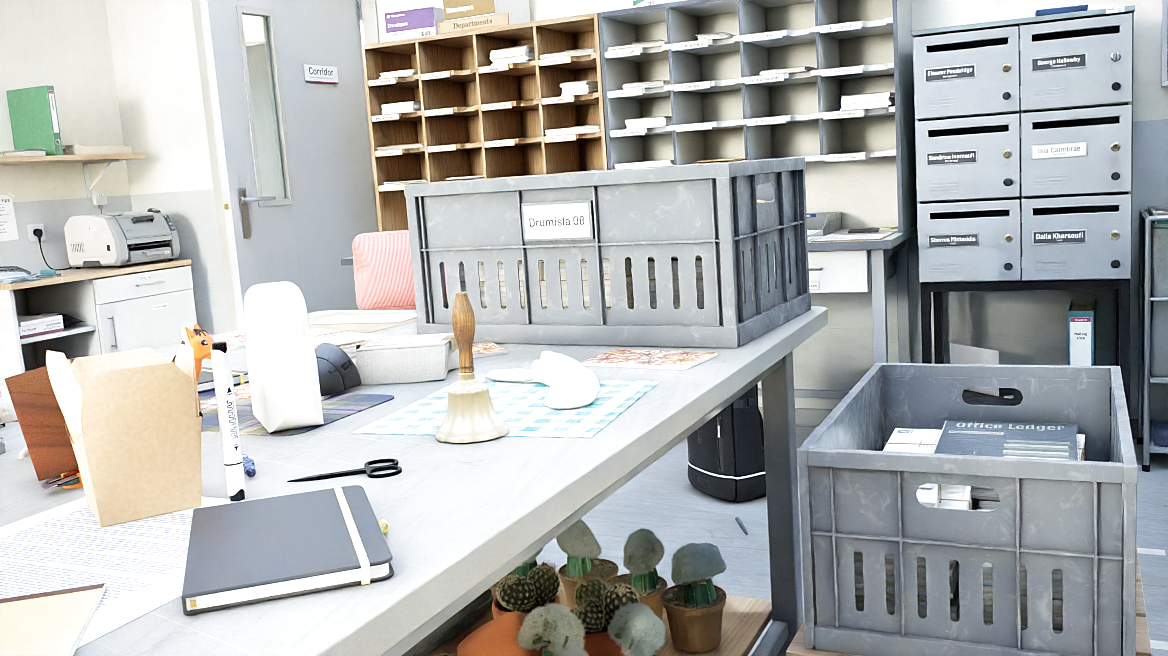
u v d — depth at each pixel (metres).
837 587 1.410
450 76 4.226
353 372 1.473
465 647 1.684
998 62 3.339
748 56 3.783
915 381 1.892
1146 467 3.342
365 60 4.384
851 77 3.852
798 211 1.884
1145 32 3.510
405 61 4.642
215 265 5.384
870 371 1.856
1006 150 3.368
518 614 1.702
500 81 4.337
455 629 1.996
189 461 0.959
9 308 4.430
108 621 0.722
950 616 1.392
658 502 3.375
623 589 1.727
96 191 5.329
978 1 3.706
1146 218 3.242
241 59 4.147
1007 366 1.822
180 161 5.371
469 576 0.811
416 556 0.808
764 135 3.974
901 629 1.379
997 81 3.349
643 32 4.211
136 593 0.770
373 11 4.730
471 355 1.163
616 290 1.693
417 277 1.860
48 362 0.950
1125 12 3.190
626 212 1.663
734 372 1.433
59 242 5.167
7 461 1.205
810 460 1.389
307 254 4.484
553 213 1.713
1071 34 3.581
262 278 4.254
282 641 0.672
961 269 3.485
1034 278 3.396
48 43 5.113
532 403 1.312
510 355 1.683
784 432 1.946
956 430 1.802
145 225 5.109
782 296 1.831
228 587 0.729
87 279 4.788
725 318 1.602
